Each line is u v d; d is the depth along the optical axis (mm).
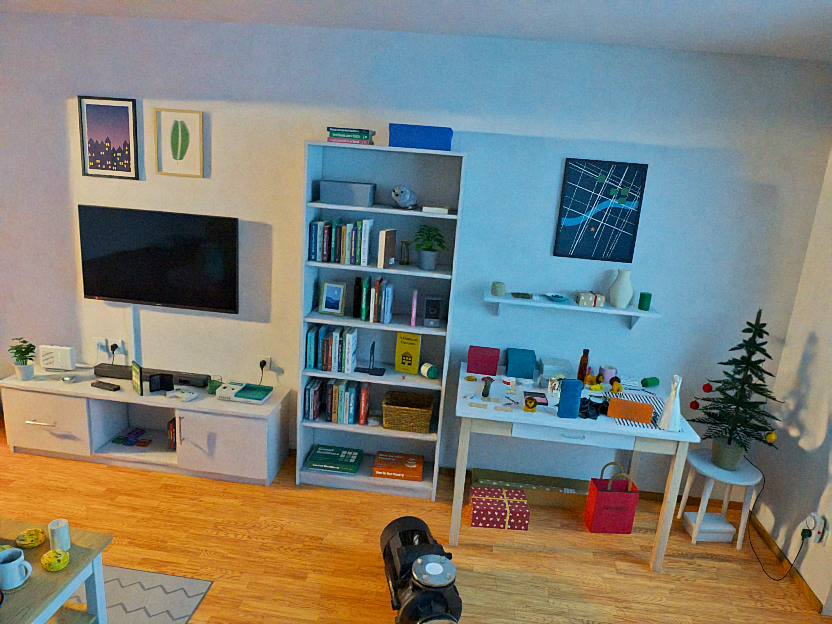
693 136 2961
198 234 3298
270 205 3277
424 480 3325
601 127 2997
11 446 3403
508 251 3203
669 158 2999
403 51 3006
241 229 3329
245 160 3229
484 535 3014
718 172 2990
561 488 3431
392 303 3194
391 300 3140
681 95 2920
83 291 3460
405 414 3202
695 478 3414
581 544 2999
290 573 2630
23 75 3240
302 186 3232
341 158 3139
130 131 3248
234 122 3184
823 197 2934
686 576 2811
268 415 3142
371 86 3064
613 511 3074
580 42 2898
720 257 3093
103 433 3426
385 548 2589
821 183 2951
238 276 3356
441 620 2099
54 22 3151
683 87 2910
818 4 1978
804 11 2070
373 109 3092
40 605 1759
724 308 3156
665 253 3118
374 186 3051
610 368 3221
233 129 3194
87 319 3571
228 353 3528
